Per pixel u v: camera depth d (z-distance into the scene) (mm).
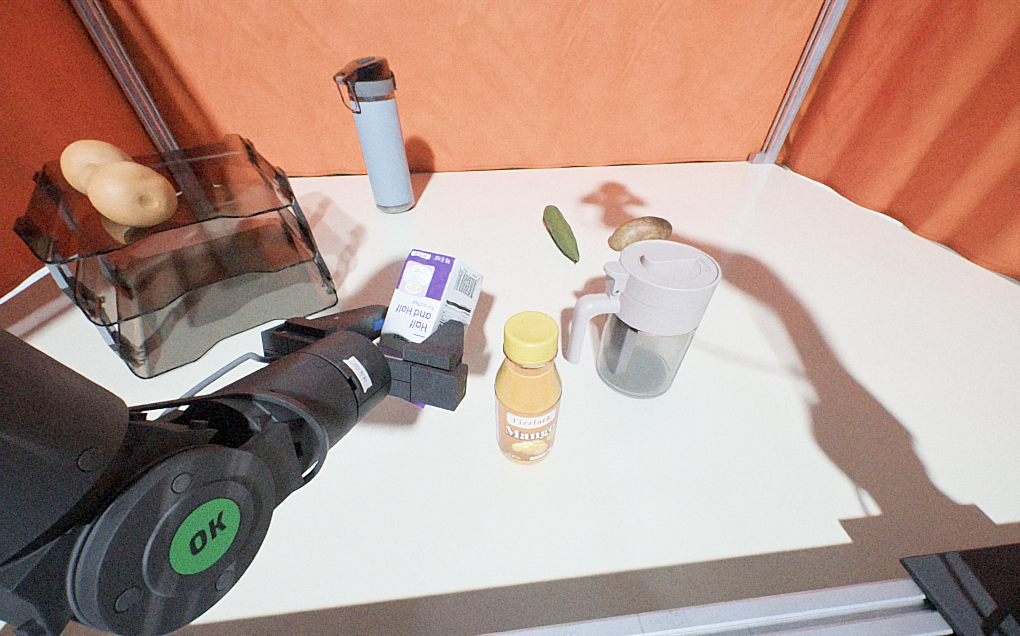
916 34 677
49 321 502
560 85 852
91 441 102
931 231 667
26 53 598
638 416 385
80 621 106
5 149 560
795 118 934
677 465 344
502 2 753
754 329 488
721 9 797
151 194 387
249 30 737
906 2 687
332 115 851
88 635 252
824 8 797
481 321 501
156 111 791
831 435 367
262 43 751
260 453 150
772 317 506
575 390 411
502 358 448
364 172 935
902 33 699
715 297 541
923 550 290
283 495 162
